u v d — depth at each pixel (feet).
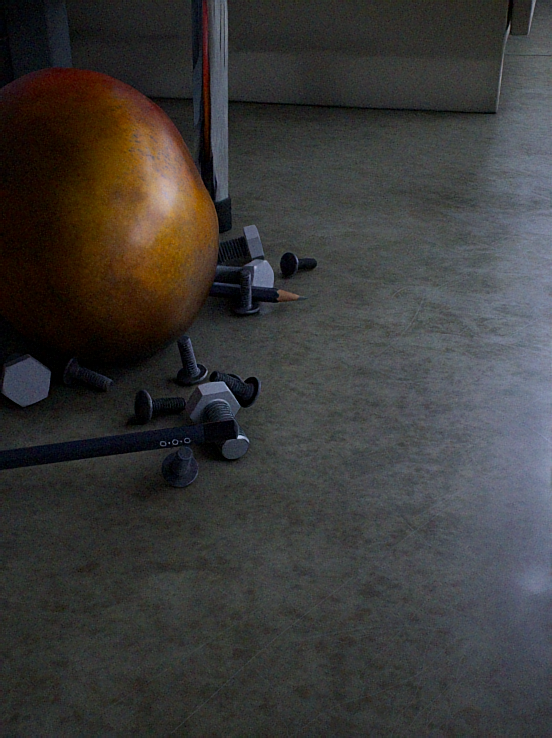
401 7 2.921
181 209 1.417
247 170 2.498
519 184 2.370
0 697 0.955
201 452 1.330
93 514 1.209
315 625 1.035
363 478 1.273
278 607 1.059
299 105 3.115
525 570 1.112
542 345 1.610
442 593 1.078
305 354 1.587
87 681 0.970
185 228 1.417
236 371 1.536
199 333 1.658
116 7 3.123
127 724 0.923
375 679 0.969
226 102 1.989
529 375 1.519
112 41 3.172
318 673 0.976
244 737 0.909
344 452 1.328
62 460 1.218
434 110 3.023
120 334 1.415
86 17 3.160
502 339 1.630
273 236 2.073
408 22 2.934
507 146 2.666
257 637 1.020
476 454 1.322
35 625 1.040
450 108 3.008
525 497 1.236
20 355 1.498
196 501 1.230
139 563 1.126
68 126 1.401
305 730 0.915
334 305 1.757
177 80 3.174
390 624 1.036
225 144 2.023
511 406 1.435
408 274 1.882
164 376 1.523
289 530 1.177
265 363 1.560
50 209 1.361
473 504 1.222
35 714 0.936
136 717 0.930
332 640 1.015
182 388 1.489
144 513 1.209
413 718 0.927
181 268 1.416
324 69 3.048
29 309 1.428
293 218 2.173
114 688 0.962
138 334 1.426
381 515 1.203
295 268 1.852
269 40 3.051
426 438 1.358
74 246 1.349
